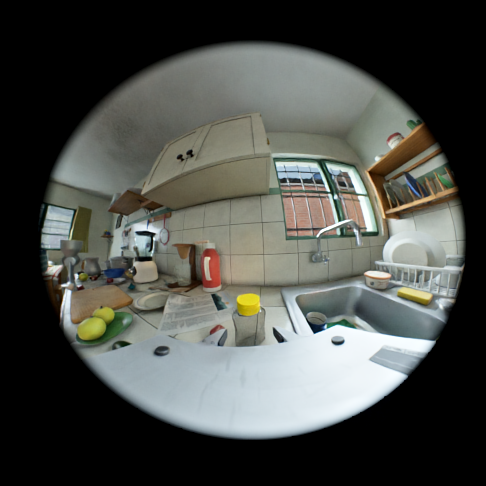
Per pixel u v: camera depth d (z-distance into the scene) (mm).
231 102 319
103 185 583
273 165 564
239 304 143
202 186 410
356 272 407
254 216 534
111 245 935
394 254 196
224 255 536
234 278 514
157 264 618
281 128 562
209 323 195
